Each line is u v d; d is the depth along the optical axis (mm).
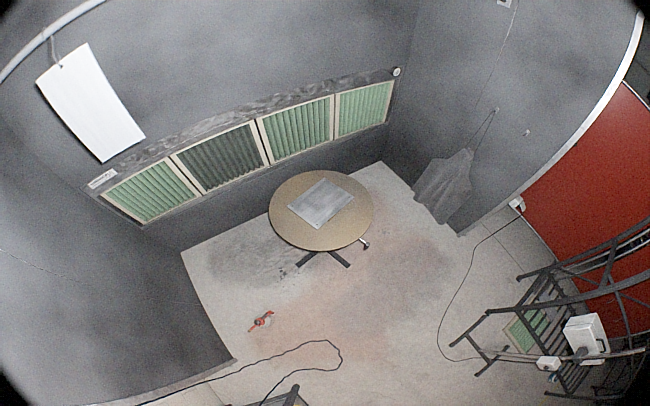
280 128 1377
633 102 335
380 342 1381
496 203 1319
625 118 451
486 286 1564
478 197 1451
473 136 1189
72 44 307
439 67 1135
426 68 1222
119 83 583
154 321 854
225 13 597
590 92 439
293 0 667
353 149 1918
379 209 2037
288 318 1508
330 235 1071
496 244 1783
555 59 507
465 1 660
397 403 1043
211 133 1087
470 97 1090
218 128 1087
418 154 1807
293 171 1740
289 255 1805
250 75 918
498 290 1527
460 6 709
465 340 1312
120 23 386
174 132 939
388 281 1663
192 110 904
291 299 1597
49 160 547
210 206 1542
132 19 405
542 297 1077
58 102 218
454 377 1122
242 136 1270
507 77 805
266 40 798
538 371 926
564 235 1238
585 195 966
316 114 1418
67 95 225
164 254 1479
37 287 287
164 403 597
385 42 1087
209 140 1140
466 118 1207
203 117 970
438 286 1611
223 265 1746
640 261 456
